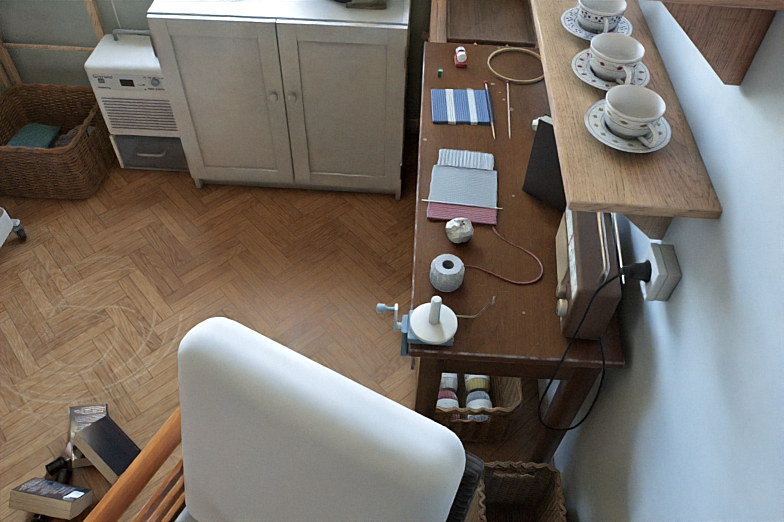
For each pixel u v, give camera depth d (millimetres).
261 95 2157
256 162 2391
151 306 2147
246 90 2145
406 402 1936
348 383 963
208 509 1171
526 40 2029
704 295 932
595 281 1139
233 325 1027
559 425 1476
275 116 2211
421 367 1310
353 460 900
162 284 2210
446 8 2131
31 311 2120
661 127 978
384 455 883
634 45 1067
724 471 839
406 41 1963
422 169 1557
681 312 1007
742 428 802
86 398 1916
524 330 1253
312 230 2394
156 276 2232
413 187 2561
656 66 1127
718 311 886
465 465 998
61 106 2612
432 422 933
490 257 1376
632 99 988
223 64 2072
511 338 1240
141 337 2065
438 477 867
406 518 905
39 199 2470
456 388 1910
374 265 2289
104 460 1686
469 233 1367
